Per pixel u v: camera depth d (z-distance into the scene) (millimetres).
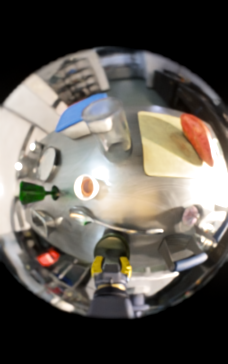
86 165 242
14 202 614
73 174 251
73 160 256
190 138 138
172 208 180
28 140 837
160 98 1064
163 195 189
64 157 269
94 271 78
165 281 123
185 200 171
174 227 171
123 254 150
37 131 1004
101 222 202
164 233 176
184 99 430
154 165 187
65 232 245
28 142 853
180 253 145
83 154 249
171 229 172
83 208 220
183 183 177
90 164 240
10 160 511
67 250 240
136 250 188
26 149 855
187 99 363
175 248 157
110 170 225
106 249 163
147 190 200
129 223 202
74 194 244
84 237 226
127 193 210
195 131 103
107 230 213
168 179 189
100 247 167
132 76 1158
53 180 273
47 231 203
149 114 198
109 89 1377
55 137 304
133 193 207
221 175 118
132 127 221
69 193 249
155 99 1094
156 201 192
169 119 181
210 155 98
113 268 64
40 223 259
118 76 1239
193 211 132
